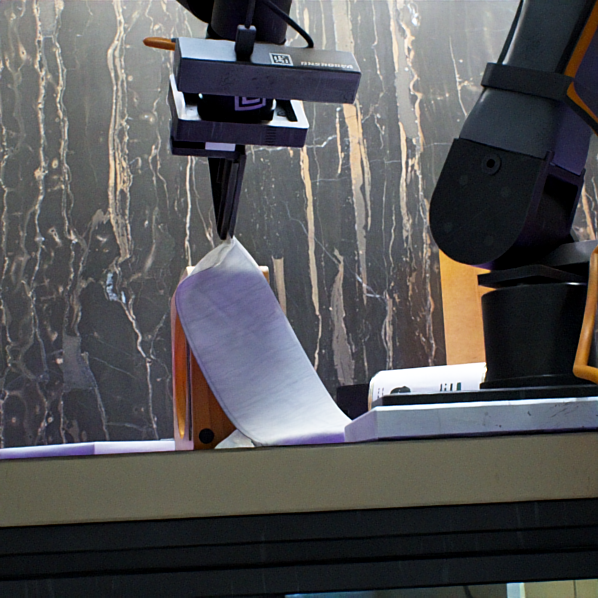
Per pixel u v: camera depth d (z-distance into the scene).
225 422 0.774
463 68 1.561
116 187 1.518
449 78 1.558
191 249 1.505
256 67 0.659
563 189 0.586
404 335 1.492
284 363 0.774
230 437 0.741
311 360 1.483
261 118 0.761
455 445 0.435
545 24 0.549
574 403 0.451
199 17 0.758
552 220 0.568
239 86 0.666
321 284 1.501
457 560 0.437
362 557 0.444
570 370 0.530
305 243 1.511
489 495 0.432
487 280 0.554
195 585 0.433
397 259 1.510
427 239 1.516
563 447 0.436
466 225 0.567
